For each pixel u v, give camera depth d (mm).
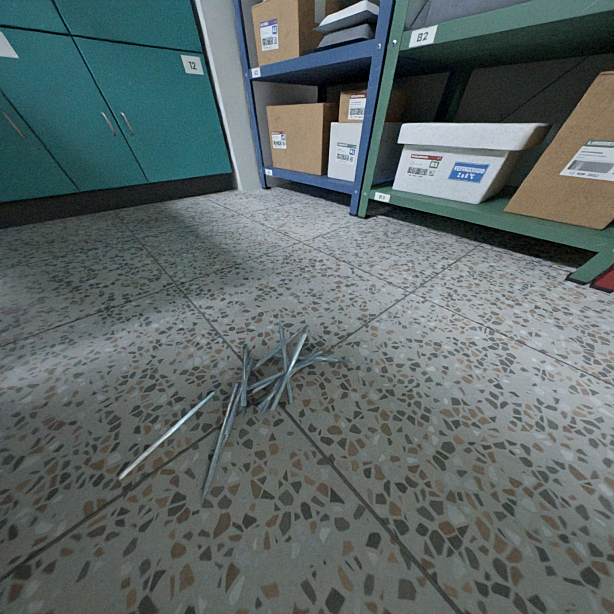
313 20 725
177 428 283
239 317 446
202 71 862
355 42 625
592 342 392
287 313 454
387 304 474
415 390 324
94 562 200
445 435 278
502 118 758
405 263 607
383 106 618
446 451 265
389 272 572
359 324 429
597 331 412
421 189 727
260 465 255
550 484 241
